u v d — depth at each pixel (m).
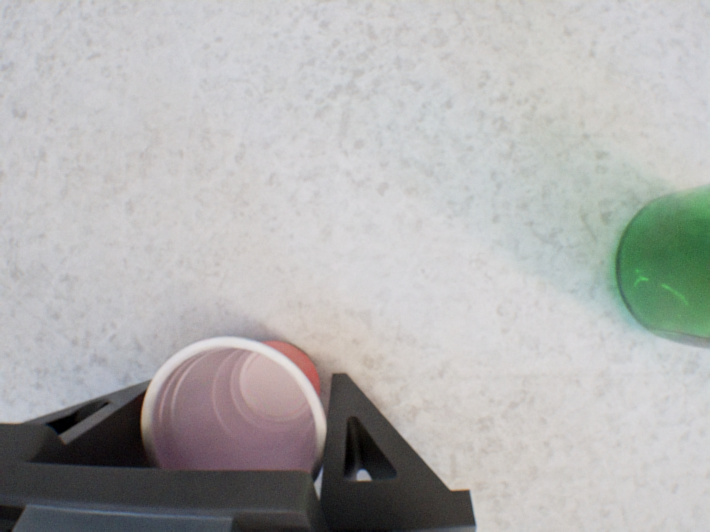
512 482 0.150
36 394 0.169
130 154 0.166
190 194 0.163
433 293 0.154
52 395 0.168
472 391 0.152
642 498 0.145
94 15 0.169
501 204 0.152
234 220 0.161
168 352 0.163
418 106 0.155
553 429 0.149
